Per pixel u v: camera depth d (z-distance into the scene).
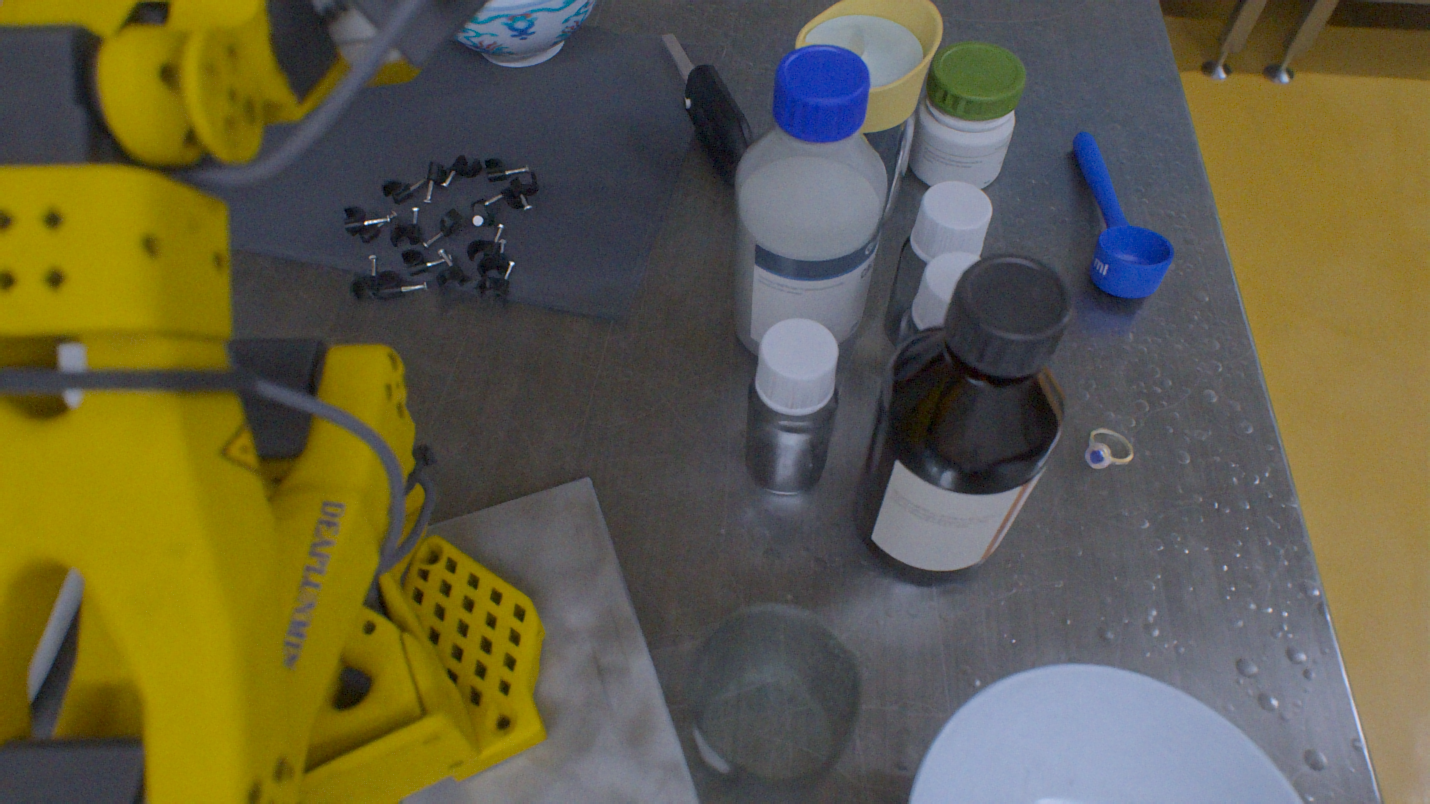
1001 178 0.498
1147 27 0.573
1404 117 1.865
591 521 0.366
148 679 0.164
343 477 0.230
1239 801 0.281
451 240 0.468
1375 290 1.607
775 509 0.386
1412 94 1.906
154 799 0.165
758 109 0.531
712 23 0.578
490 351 0.433
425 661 0.268
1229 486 0.391
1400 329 1.558
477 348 0.434
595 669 0.333
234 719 0.166
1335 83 1.927
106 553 0.164
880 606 0.362
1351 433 1.443
